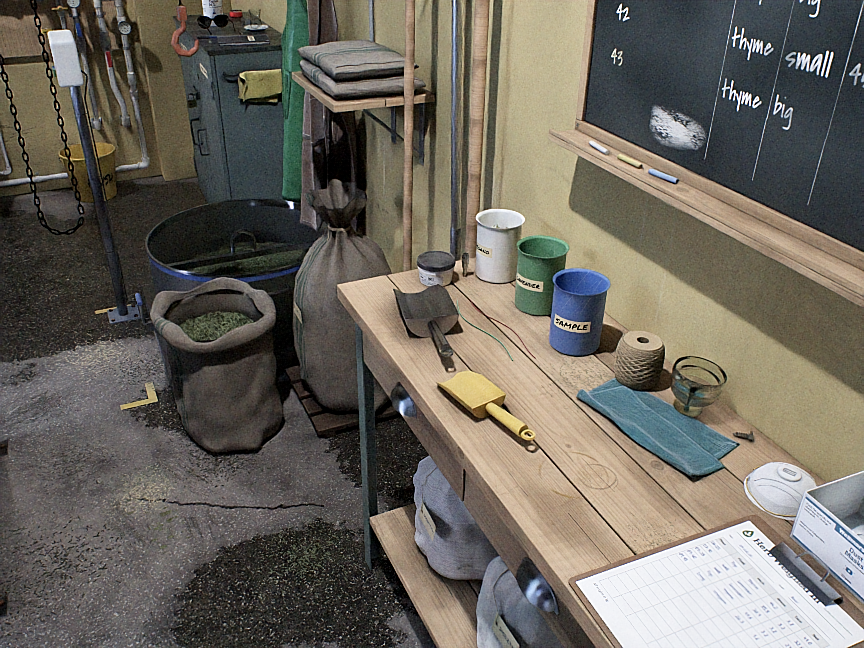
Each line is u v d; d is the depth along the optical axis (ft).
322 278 8.037
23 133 14.096
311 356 8.465
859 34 3.265
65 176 14.575
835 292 3.365
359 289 5.661
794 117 3.640
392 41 7.864
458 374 4.688
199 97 11.963
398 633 6.430
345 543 7.262
